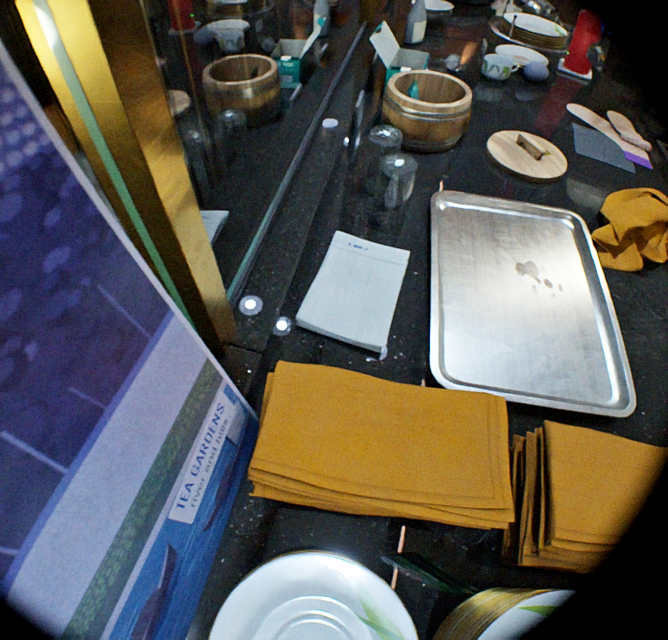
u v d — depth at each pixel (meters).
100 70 0.178
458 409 0.373
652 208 0.551
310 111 0.784
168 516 0.278
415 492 0.328
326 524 0.387
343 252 0.600
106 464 0.209
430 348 0.505
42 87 1.857
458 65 0.999
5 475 0.147
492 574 0.343
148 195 0.249
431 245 0.592
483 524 0.306
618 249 0.587
